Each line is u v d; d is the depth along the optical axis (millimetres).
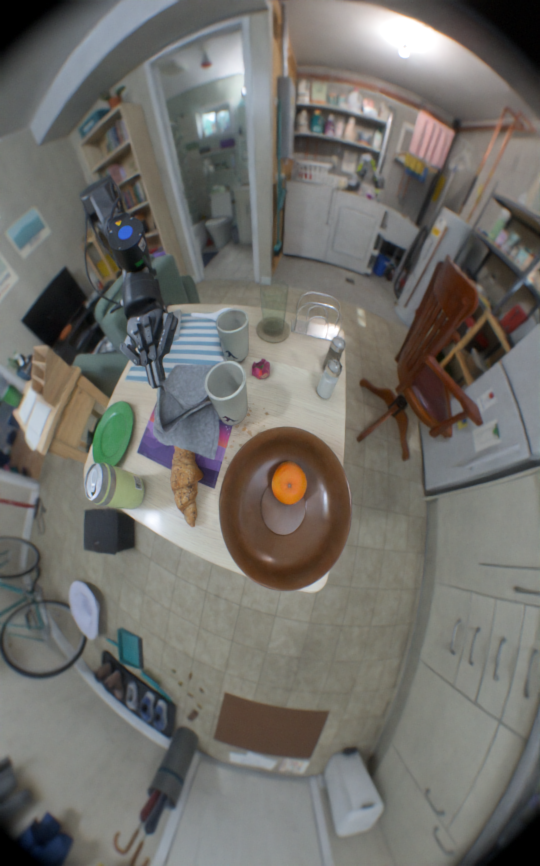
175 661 678
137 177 694
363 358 1349
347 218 1331
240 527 269
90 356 687
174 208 1050
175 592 836
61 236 622
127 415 360
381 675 586
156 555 906
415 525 900
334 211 1331
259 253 1440
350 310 1579
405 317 1507
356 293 1712
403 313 1506
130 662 628
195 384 382
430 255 883
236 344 340
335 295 1670
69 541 880
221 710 563
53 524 911
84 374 699
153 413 369
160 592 830
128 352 232
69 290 917
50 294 732
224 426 352
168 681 618
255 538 270
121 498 239
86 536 752
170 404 294
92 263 1092
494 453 423
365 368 1312
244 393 285
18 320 539
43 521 900
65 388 356
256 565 235
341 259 1823
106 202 140
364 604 779
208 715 545
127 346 230
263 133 515
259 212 1081
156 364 246
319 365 398
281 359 405
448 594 507
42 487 1023
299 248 1884
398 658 609
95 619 624
